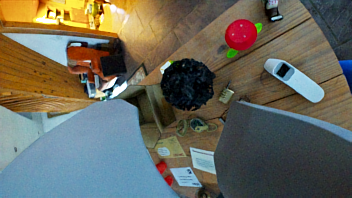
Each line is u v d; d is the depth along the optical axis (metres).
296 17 0.156
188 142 0.413
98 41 2.088
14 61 1.016
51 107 1.991
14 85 0.959
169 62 0.358
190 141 0.406
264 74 0.224
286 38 0.179
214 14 0.904
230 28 0.182
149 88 0.361
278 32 0.188
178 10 1.161
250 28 0.158
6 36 0.915
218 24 0.283
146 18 1.556
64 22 3.348
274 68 0.178
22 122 1.510
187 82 0.212
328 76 0.128
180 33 1.194
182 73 0.214
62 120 3.289
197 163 0.391
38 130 2.297
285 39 0.181
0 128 0.832
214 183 0.346
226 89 0.270
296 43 0.166
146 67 1.696
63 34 1.495
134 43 1.854
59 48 1.715
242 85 0.264
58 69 1.957
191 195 0.433
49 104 1.820
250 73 0.246
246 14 0.229
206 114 0.348
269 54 0.210
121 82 2.397
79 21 3.838
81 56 1.766
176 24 1.211
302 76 0.149
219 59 0.298
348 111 0.099
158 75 0.482
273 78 0.210
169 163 0.513
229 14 0.257
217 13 0.884
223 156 0.070
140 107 0.614
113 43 2.303
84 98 2.591
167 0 1.242
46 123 2.881
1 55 0.830
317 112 0.146
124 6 1.966
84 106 3.050
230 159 0.060
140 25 1.673
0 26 0.766
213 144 0.339
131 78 2.036
